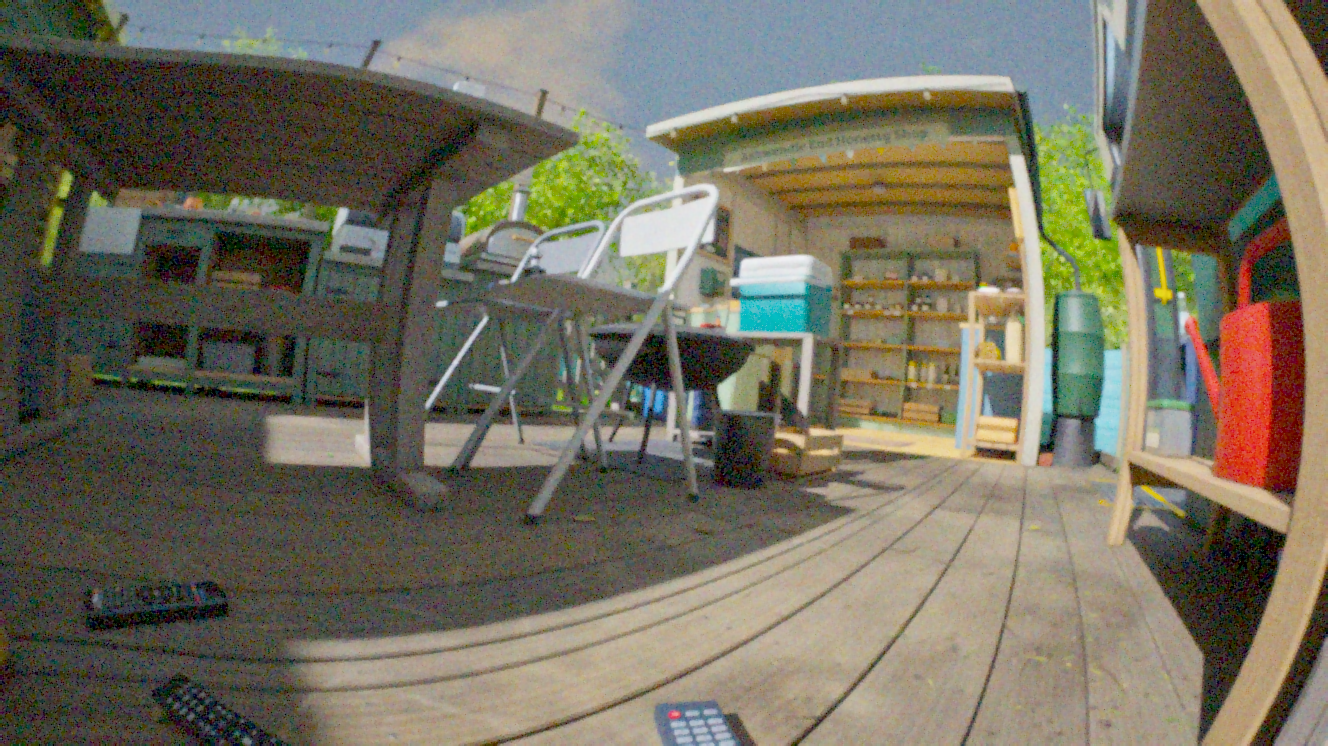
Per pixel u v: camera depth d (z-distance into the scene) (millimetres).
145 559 244
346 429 1531
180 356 1625
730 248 4586
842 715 323
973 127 2299
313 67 463
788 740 295
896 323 4849
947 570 729
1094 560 568
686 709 318
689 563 744
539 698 341
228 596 299
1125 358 3868
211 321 652
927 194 4031
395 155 870
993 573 628
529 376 2900
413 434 925
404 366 903
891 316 4777
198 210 1269
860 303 4930
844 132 3003
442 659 367
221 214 1393
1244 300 171
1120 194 538
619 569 692
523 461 1474
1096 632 320
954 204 3971
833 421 2126
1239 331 164
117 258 898
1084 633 335
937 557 758
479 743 260
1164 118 250
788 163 4207
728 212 4532
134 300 461
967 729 253
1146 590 353
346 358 2088
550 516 929
